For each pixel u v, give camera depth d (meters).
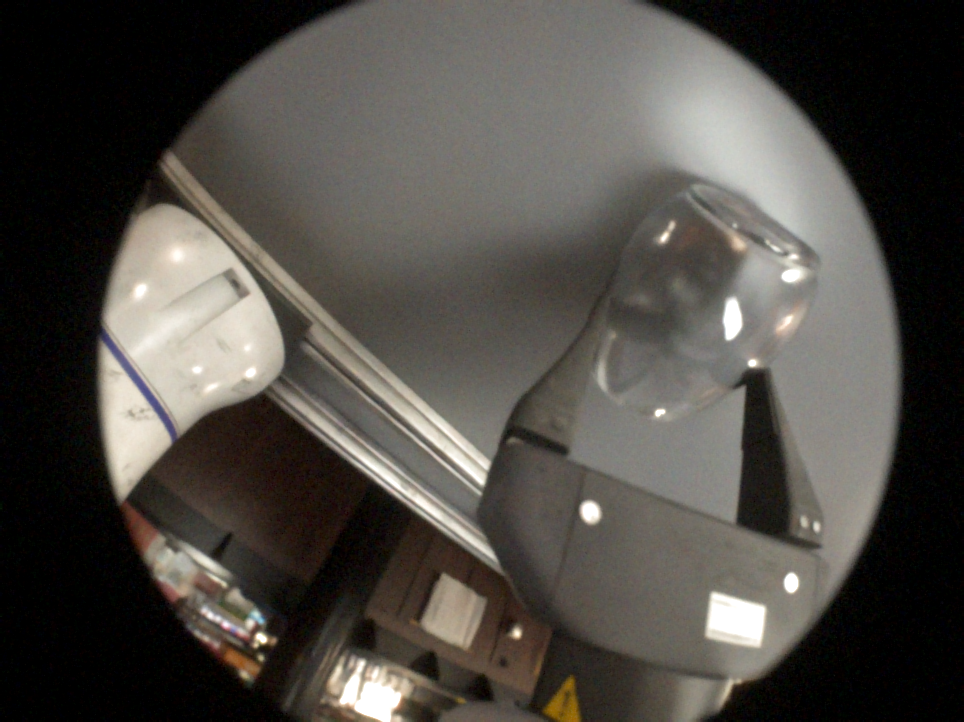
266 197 0.252
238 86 0.196
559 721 0.078
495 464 0.110
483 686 2.182
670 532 0.098
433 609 2.172
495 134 0.184
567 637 0.094
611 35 0.139
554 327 0.254
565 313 0.244
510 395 0.314
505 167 0.194
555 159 0.184
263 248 0.287
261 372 0.292
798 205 0.159
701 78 0.139
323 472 2.076
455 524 0.480
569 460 0.106
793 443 0.135
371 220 0.241
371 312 0.299
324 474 2.068
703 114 0.149
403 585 2.156
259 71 0.187
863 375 0.201
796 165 0.148
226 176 0.249
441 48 0.162
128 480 0.203
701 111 0.149
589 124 0.168
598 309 0.156
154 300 0.210
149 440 0.215
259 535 1.699
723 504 0.325
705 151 0.160
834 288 0.177
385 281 0.273
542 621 0.099
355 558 1.545
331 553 1.572
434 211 0.224
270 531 1.745
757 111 0.140
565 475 0.102
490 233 0.223
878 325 0.178
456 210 0.219
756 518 0.130
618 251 0.207
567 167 0.185
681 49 0.134
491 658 2.369
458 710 0.090
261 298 0.267
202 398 0.256
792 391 0.227
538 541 0.092
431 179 0.211
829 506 0.285
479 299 0.258
